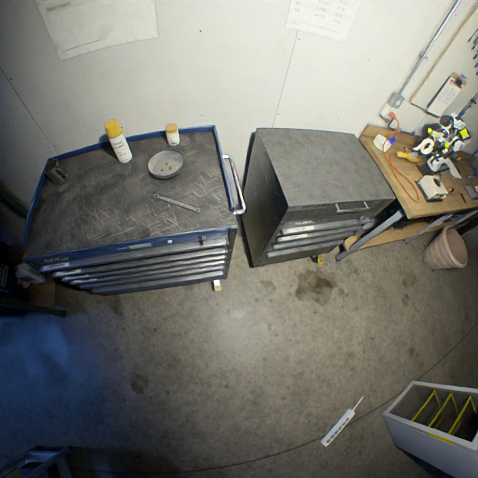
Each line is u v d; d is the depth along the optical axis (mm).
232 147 1111
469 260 1950
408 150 1041
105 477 797
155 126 866
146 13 401
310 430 1127
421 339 1457
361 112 952
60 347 1188
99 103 659
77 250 616
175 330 1383
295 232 942
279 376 1305
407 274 1743
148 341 1326
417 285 1701
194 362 1303
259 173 1023
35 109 540
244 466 983
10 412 830
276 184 833
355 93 829
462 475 423
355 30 513
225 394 1225
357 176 871
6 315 1176
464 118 888
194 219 701
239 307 1499
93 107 664
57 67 444
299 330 1459
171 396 1180
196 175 783
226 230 727
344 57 641
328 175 845
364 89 802
